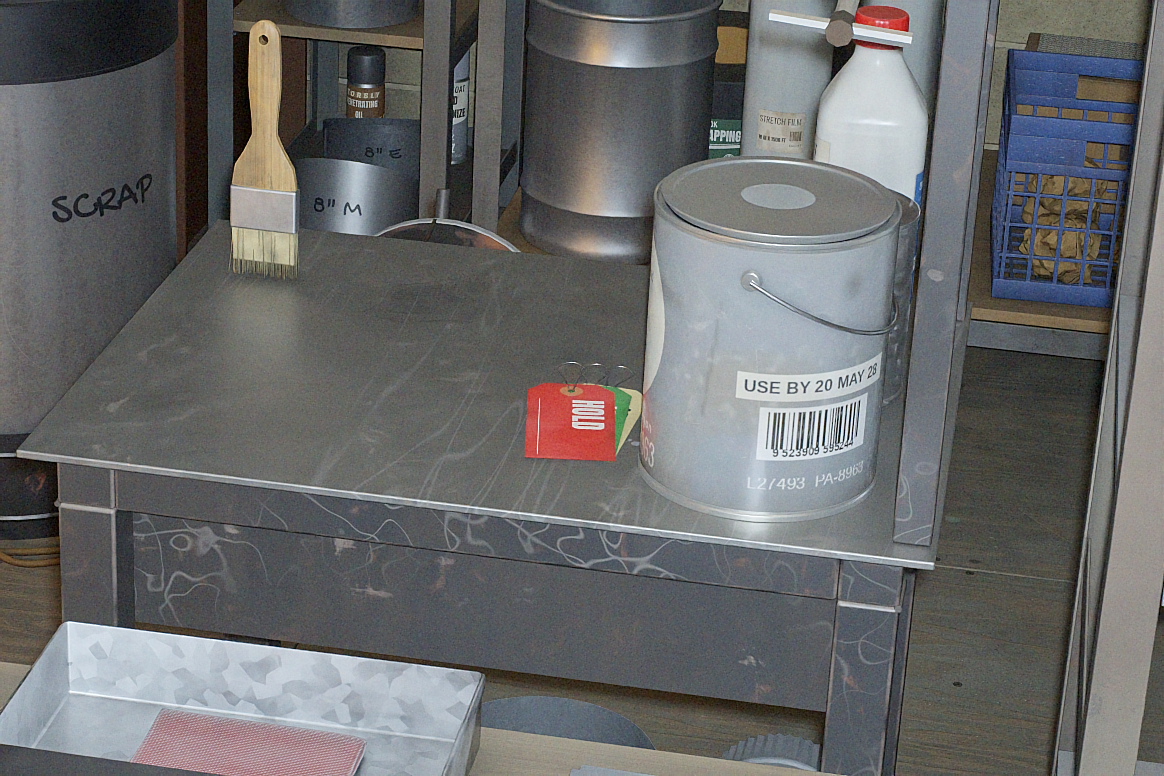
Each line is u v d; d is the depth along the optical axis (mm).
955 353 2063
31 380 3611
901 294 1941
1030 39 4556
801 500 1792
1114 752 1784
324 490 1809
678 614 1867
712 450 1783
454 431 1897
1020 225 4058
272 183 2099
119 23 3495
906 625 2211
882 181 2015
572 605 1879
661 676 1888
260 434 1878
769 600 1851
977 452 4060
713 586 1855
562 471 1848
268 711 1695
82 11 3449
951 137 1664
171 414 1900
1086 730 1782
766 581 1801
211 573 1919
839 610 1800
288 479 1817
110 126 3541
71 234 3558
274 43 2056
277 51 2058
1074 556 3770
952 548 3775
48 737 1664
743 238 1729
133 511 1865
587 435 1896
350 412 1917
